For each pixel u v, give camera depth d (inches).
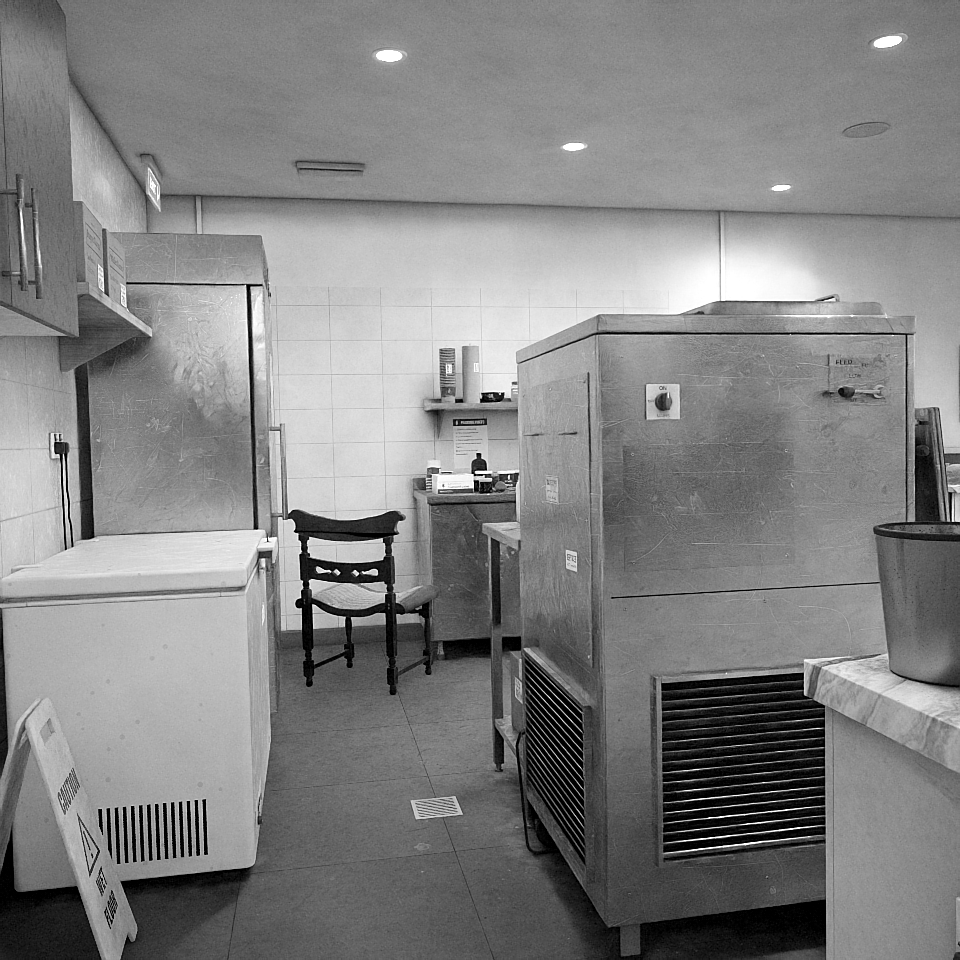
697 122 159.73
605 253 218.08
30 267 67.21
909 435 79.80
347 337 207.11
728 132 165.36
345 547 208.89
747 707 77.27
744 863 78.36
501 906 90.05
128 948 83.95
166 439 133.84
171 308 133.25
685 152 176.48
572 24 120.89
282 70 133.71
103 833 92.16
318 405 206.46
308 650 172.81
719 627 77.04
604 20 119.93
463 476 191.03
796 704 78.26
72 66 130.73
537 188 199.55
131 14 115.44
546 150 173.42
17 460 104.89
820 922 85.84
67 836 75.72
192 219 199.64
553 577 89.48
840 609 79.17
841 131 166.16
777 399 77.25
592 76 138.41
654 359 74.98
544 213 214.81
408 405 210.40
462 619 189.12
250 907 90.92
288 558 206.51
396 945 83.48
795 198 212.77
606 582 74.94
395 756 133.72
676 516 75.79
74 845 76.72
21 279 61.01
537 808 99.41
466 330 212.32
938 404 237.04
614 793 75.80
